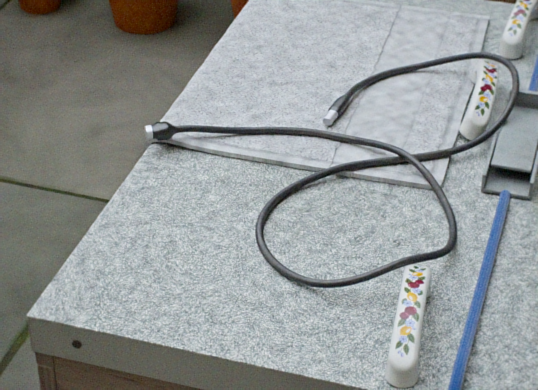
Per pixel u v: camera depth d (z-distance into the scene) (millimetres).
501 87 937
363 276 720
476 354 688
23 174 2393
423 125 883
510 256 763
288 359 685
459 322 711
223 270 751
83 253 765
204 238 778
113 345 707
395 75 944
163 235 780
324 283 726
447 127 881
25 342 1988
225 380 695
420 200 813
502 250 768
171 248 769
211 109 897
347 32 1003
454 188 824
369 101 911
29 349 1974
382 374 675
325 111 899
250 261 758
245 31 997
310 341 697
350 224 790
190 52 2810
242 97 915
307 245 772
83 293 732
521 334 702
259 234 772
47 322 714
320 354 688
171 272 749
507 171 834
